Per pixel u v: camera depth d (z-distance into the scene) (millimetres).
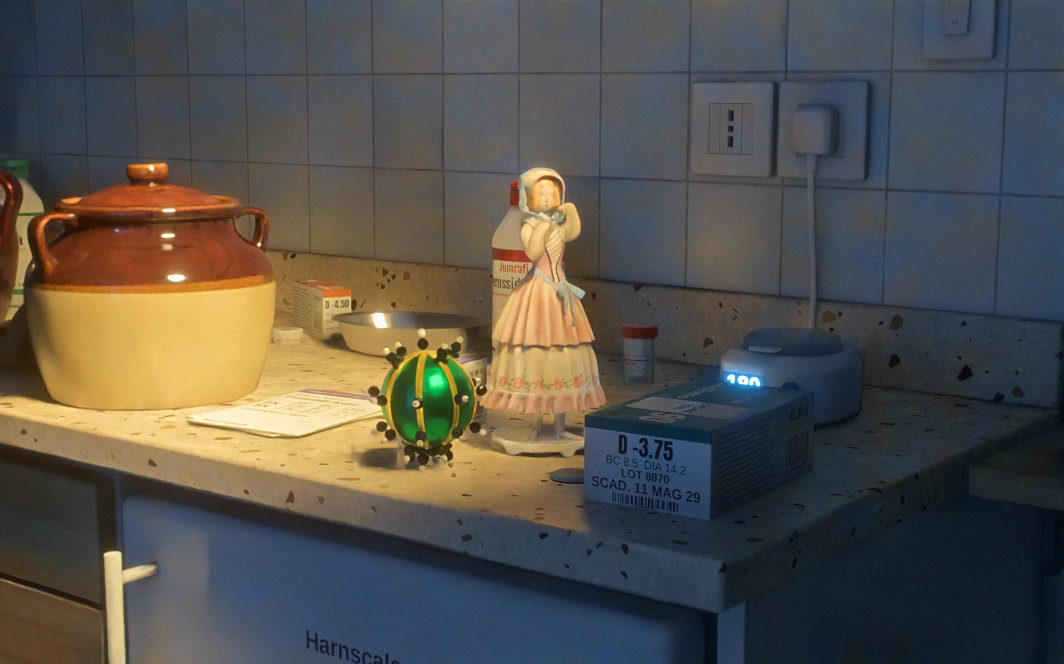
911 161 1303
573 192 1519
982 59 1256
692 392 1025
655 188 1461
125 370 1203
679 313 1450
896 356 1323
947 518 1102
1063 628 1279
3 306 1543
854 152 1323
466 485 993
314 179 1732
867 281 1341
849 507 953
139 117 1902
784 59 1363
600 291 1502
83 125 1970
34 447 1201
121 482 1209
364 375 1383
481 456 1074
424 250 1646
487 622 965
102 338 1196
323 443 1111
